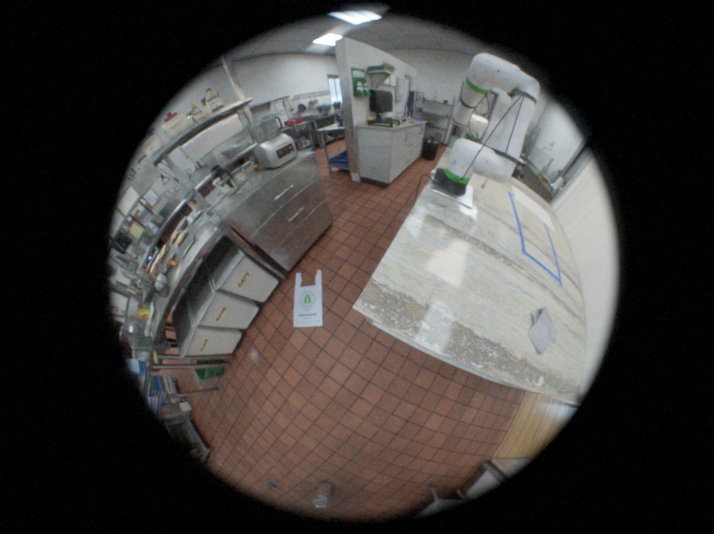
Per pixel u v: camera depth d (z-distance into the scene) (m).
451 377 0.839
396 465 0.481
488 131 1.973
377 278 0.389
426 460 0.472
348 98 0.917
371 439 0.645
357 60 0.543
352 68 0.604
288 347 1.034
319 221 1.303
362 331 1.085
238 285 0.803
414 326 0.324
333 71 1.804
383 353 0.994
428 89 1.870
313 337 1.075
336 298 1.224
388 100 1.190
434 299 0.351
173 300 0.352
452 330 0.308
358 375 0.923
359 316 1.143
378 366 0.949
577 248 0.314
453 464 0.383
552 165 0.789
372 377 0.911
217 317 0.689
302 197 0.974
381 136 1.243
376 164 1.630
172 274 0.401
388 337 1.050
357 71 0.662
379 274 0.394
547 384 0.147
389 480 0.385
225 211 0.561
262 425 0.649
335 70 1.804
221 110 0.291
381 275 0.392
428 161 2.443
